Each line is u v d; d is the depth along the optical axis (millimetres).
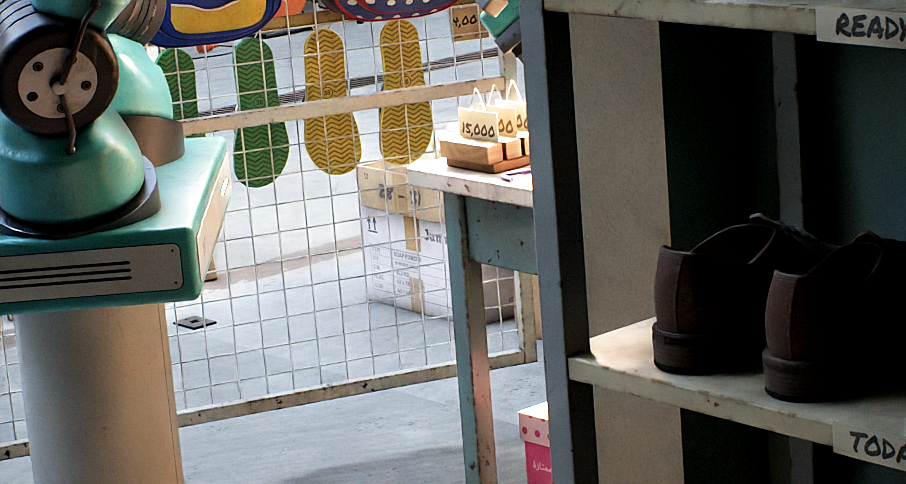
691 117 2257
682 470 2317
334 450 4307
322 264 5624
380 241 5196
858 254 1992
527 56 2021
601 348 2086
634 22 2236
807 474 2308
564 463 2098
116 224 2472
